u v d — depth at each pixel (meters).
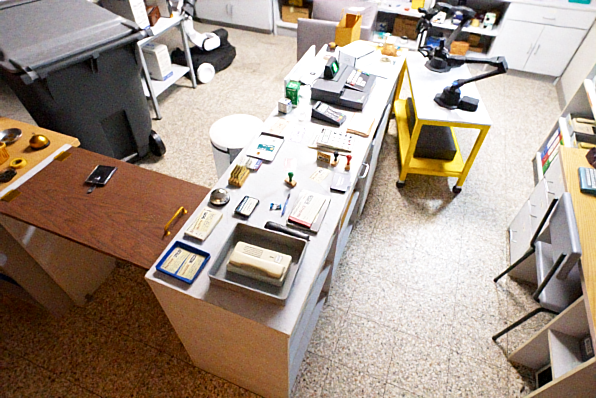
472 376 1.910
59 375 1.886
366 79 2.103
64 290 2.019
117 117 2.602
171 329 2.061
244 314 1.168
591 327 1.334
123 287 2.238
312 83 2.158
